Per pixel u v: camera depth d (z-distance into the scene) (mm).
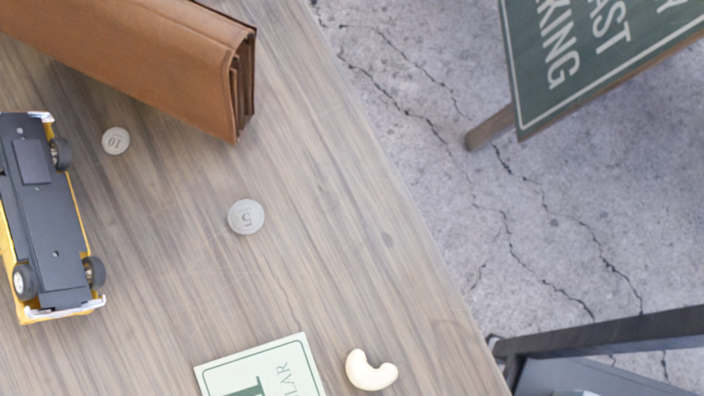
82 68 379
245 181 370
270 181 367
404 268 351
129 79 354
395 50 1232
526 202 1178
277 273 365
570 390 906
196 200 375
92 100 390
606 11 815
